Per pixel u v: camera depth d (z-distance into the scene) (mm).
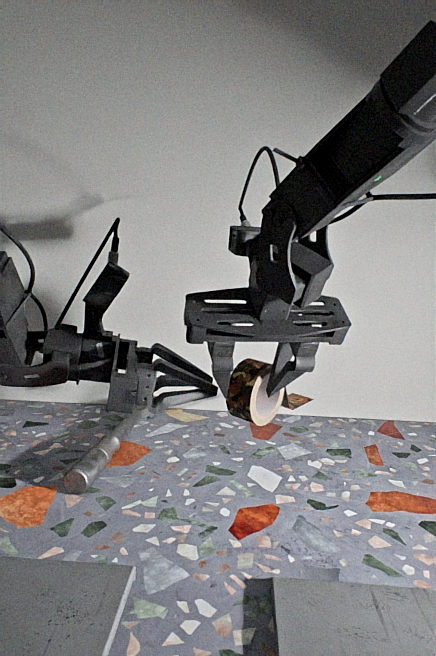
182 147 646
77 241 680
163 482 493
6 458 537
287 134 633
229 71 625
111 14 624
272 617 319
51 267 690
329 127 628
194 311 408
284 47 615
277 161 640
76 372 479
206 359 697
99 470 486
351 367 683
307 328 414
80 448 568
